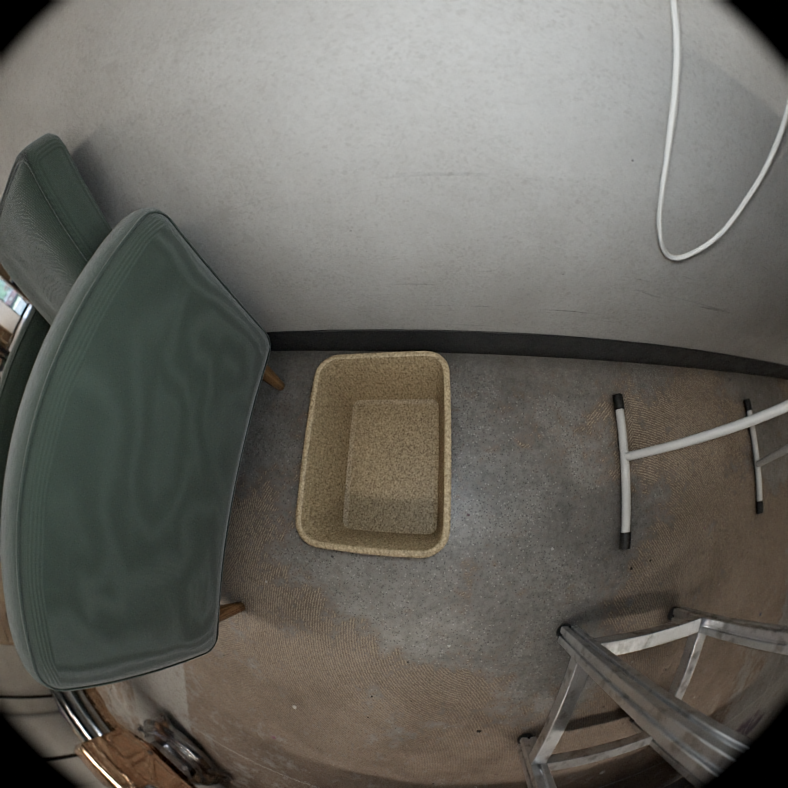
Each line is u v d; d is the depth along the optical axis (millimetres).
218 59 164
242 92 218
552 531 538
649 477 524
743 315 350
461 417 687
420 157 313
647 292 426
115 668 152
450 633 484
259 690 448
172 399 384
